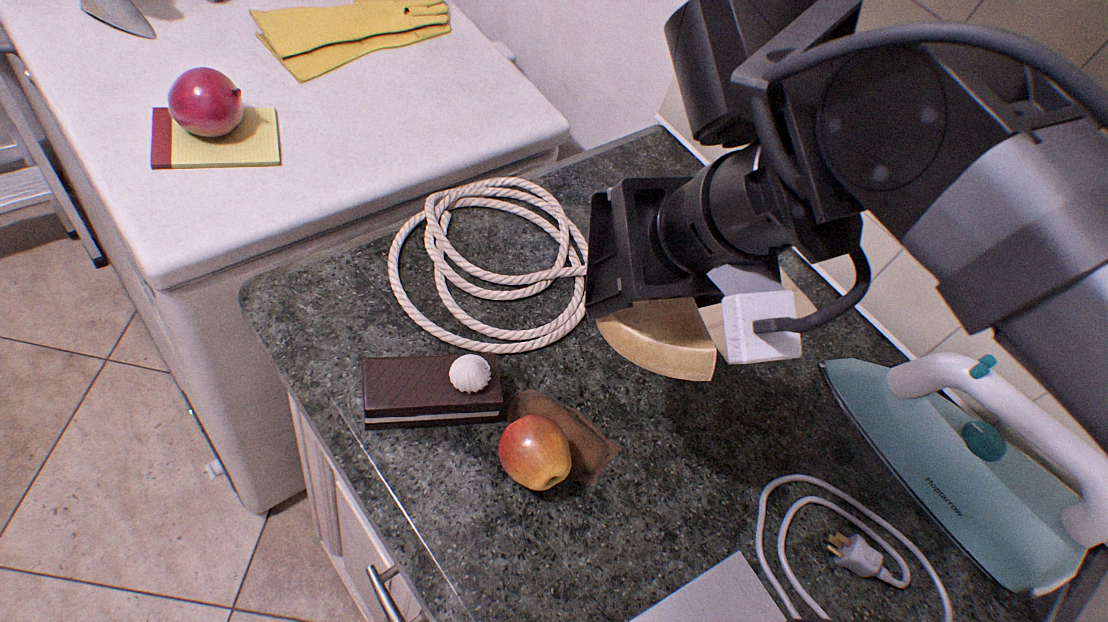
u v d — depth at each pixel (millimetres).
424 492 584
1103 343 205
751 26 301
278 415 1113
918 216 253
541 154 1038
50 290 1592
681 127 926
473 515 582
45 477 1364
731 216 334
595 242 457
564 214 783
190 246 743
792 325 322
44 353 1505
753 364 743
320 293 674
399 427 610
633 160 894
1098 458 578
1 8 888
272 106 891
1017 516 619
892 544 654
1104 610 748
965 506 644
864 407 708
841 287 831
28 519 1316
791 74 269
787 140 310
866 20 680
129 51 891
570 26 1027
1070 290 210
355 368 636
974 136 228
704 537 617
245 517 1403
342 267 698
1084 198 206
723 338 747
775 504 651
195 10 965
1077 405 217
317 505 1140
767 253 351
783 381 739
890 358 793
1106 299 202
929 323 761
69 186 1689
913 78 242
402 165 881
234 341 894
